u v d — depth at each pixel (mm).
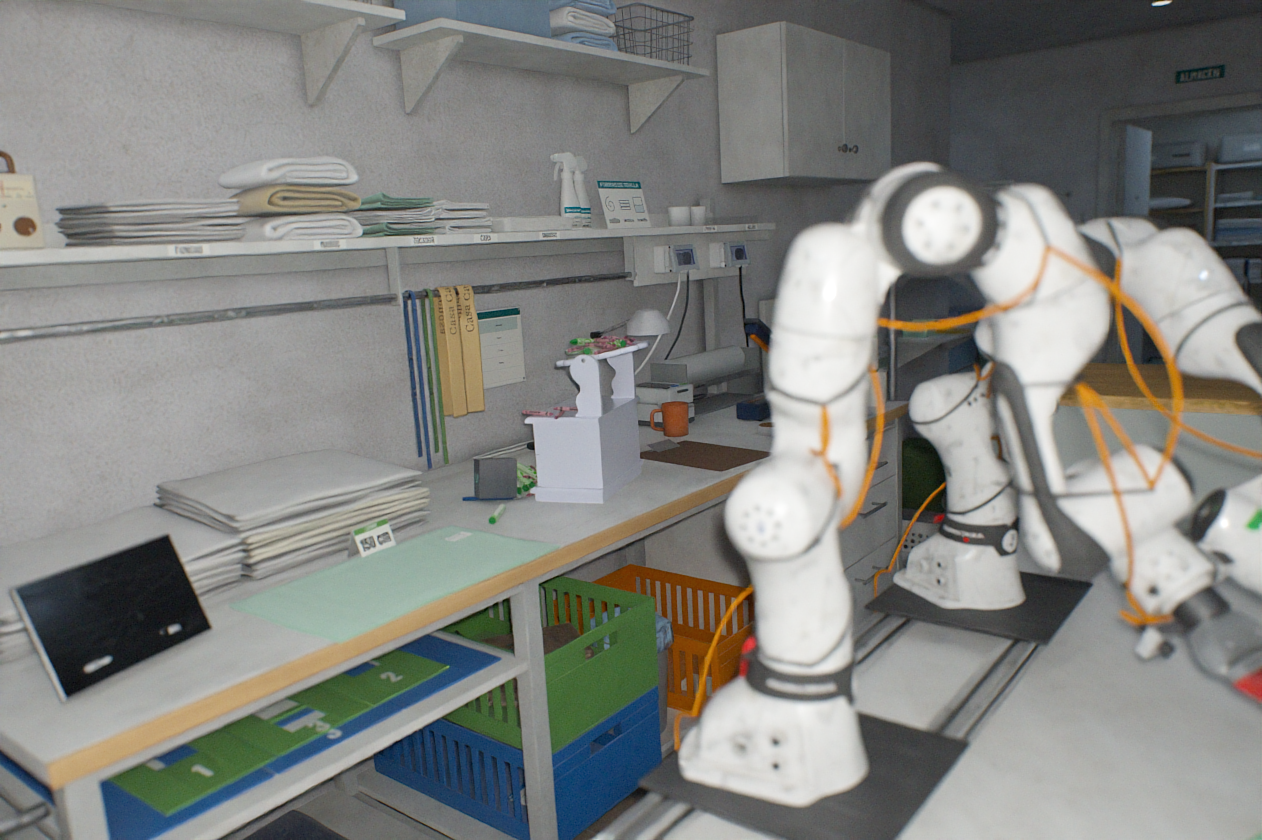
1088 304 955
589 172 2926
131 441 1900
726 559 2940
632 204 2853
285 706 1641
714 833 1089
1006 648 1430
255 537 1679
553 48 2422
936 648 1535
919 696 1380
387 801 2235
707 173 3430
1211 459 2471
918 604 1600
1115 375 2921
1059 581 1665
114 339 1860
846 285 969
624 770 2167
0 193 1519
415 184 2407
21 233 1538
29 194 1556
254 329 2091
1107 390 2676
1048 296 952
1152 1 5109
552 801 1844
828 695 1066
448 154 2484
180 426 1976
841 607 1062
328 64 2083
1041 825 1069
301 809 2210
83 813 1154
